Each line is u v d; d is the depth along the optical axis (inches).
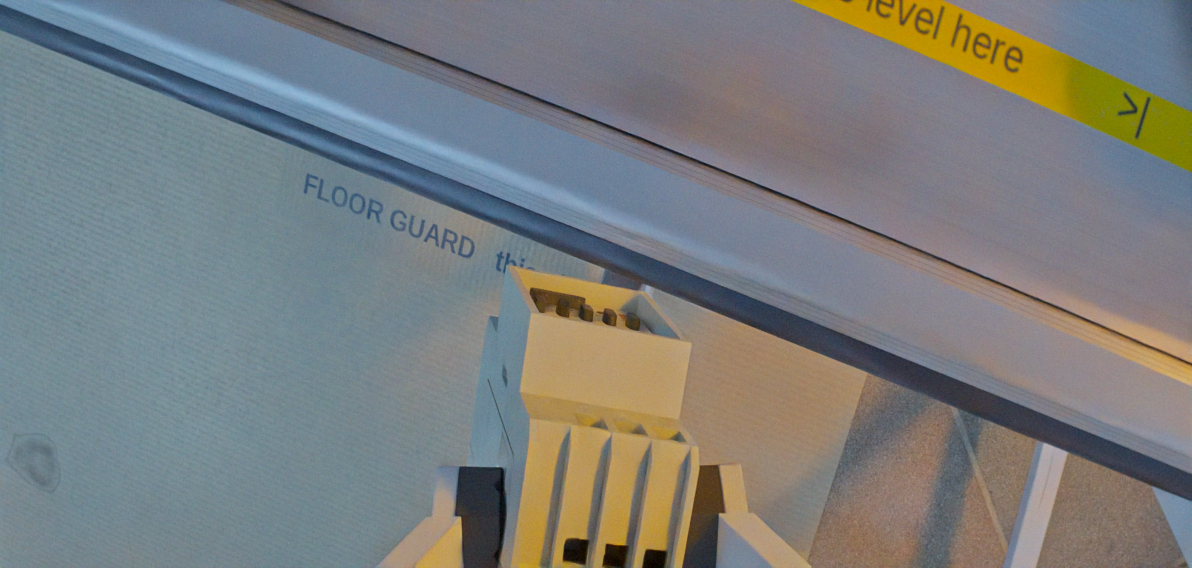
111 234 56.42
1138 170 16.90
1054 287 17.45
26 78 55.18
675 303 53.69
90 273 57.05
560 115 17.53
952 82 16.97
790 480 54.90
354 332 55.92
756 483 55.14
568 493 10.57
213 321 56.74
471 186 18.31
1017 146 17.06
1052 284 17.44
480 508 11.03
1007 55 16.77
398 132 17.29
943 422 53.52
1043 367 16.89
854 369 53.35
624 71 17.52
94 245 56.68
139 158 55.35
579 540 11.18
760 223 16.93
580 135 17.04
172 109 54.59
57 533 60.79
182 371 57.57
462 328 55.20
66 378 58.57
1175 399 16.75
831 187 17.53
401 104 17.16
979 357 16.99
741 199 16.95
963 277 17.30
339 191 54.45
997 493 53.95
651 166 16.93
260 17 17.12
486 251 54.22
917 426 53.71
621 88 17.58
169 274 56.49
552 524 10.72
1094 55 16.62
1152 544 53.57
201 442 58.32
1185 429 16.83
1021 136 17.02
